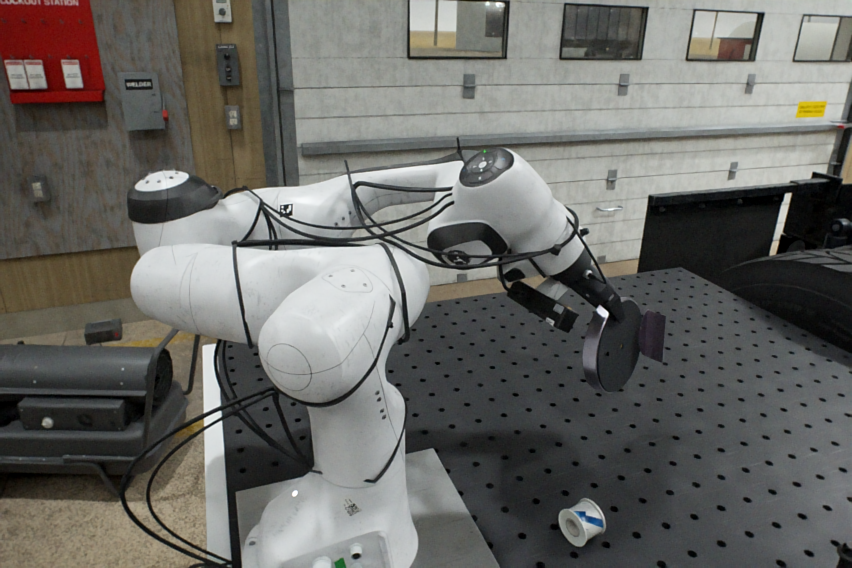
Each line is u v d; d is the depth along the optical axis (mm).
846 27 4557
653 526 834
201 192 781
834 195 2157
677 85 3982
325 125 3259
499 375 1192
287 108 3154
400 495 721
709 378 1196
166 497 2103
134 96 2833
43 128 2825
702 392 1149
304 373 539
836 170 4826
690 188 4349
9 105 2743
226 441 986
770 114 4364
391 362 1230
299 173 3304
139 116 2872
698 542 809
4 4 2597
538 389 1154
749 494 896
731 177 4448
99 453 2013
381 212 3563
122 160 2998
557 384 1166
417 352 1270
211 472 921
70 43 2734
